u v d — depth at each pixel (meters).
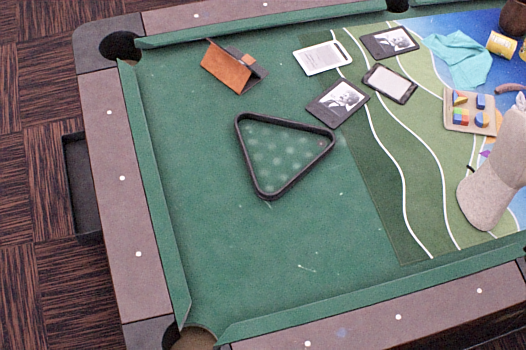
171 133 1.918
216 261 1.696
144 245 1.663
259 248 1.723
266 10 2.173
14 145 2.782
